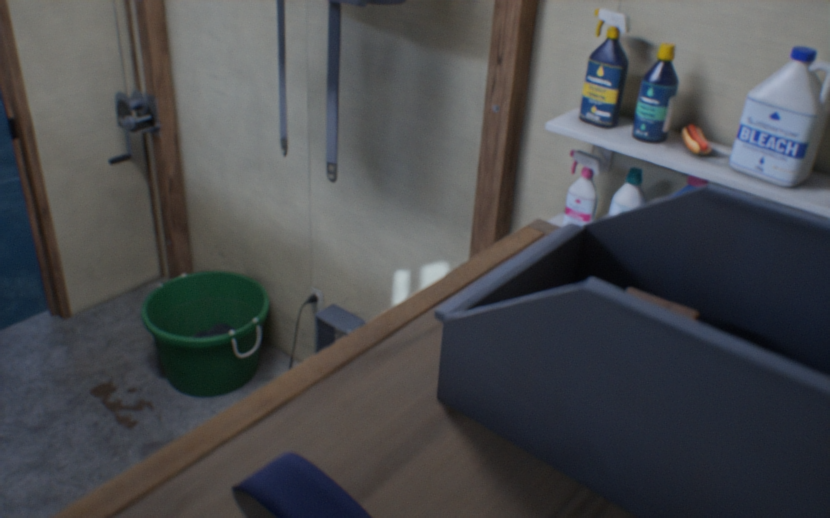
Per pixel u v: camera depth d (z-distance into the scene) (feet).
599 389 1.061
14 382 11.217
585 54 6.879
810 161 5.624
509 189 7.843
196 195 12.138
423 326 1.483
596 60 6.369
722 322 1.397
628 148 6.196
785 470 0.916
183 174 12.175
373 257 9.809
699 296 1.410
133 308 12.958
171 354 10.688
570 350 1.071
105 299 13.053
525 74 7.277
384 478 1.143
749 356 0.899
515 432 1.203
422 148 8.587
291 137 10.053
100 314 12.769
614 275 1.516
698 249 1.378
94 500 1.083
